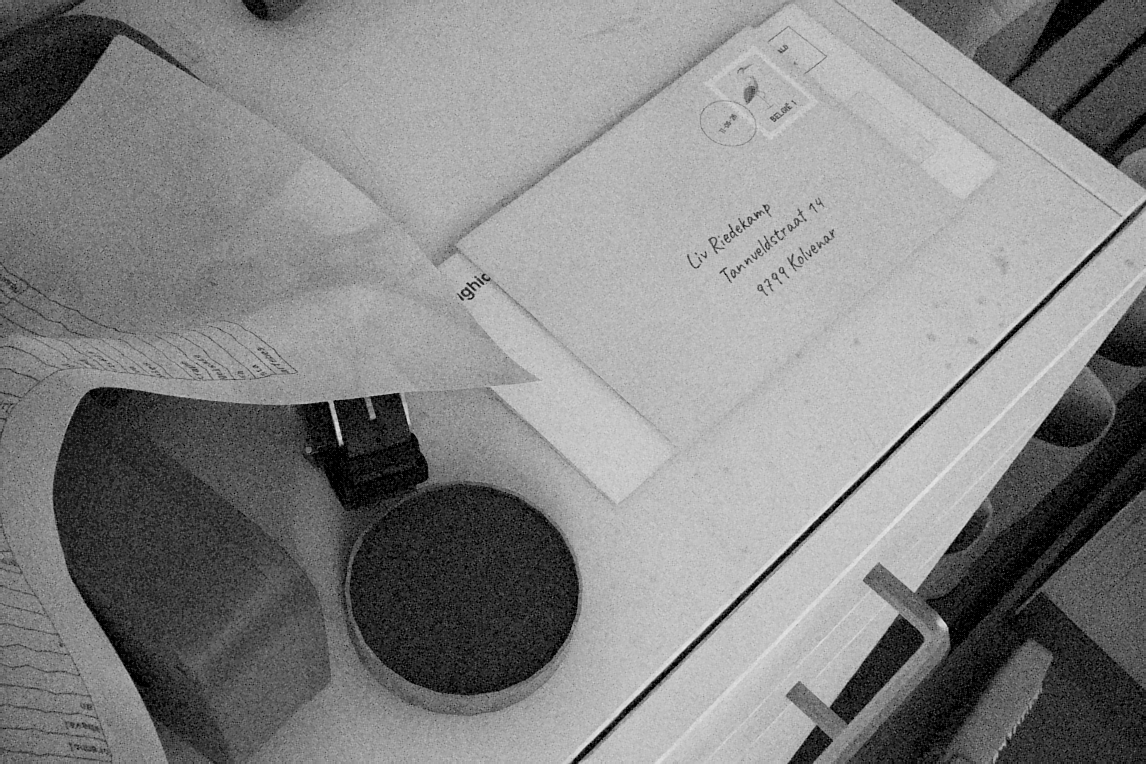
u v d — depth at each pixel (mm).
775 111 674
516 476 584
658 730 547
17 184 607
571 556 554
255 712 473
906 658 1523
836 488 597
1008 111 693
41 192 609
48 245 602
